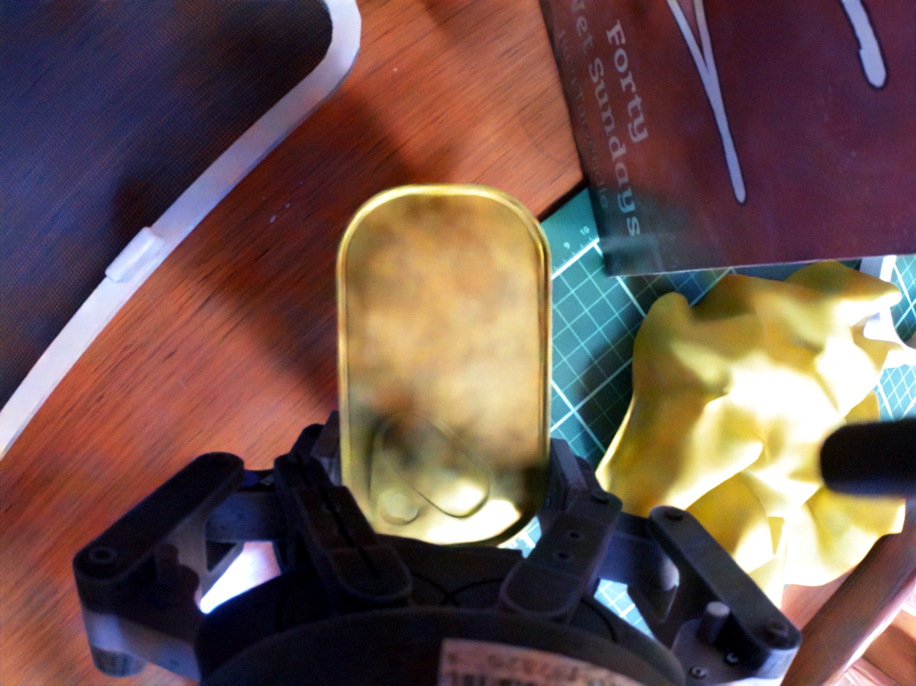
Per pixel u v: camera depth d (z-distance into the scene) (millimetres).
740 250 158
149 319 232
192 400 238
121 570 94
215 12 221
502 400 173
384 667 55
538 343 173
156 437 236
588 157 245
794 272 278
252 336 240
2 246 214
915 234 95
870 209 106
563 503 159
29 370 224
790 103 121
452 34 242
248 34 225
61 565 232
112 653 93
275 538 145
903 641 1024
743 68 133
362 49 237
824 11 100
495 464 174
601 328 262
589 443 265
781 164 131
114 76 216
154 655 92
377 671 55
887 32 87
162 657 92
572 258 257
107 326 229
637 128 198
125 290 222
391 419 166
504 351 172
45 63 209
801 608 304
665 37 163
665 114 177
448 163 247
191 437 239
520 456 175
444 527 172
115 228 222
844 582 308
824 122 112
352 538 111
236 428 242
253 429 243
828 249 122
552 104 252
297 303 242
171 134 227
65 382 227
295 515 123
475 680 53
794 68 115
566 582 101
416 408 169
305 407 246
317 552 106
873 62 92
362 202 243
